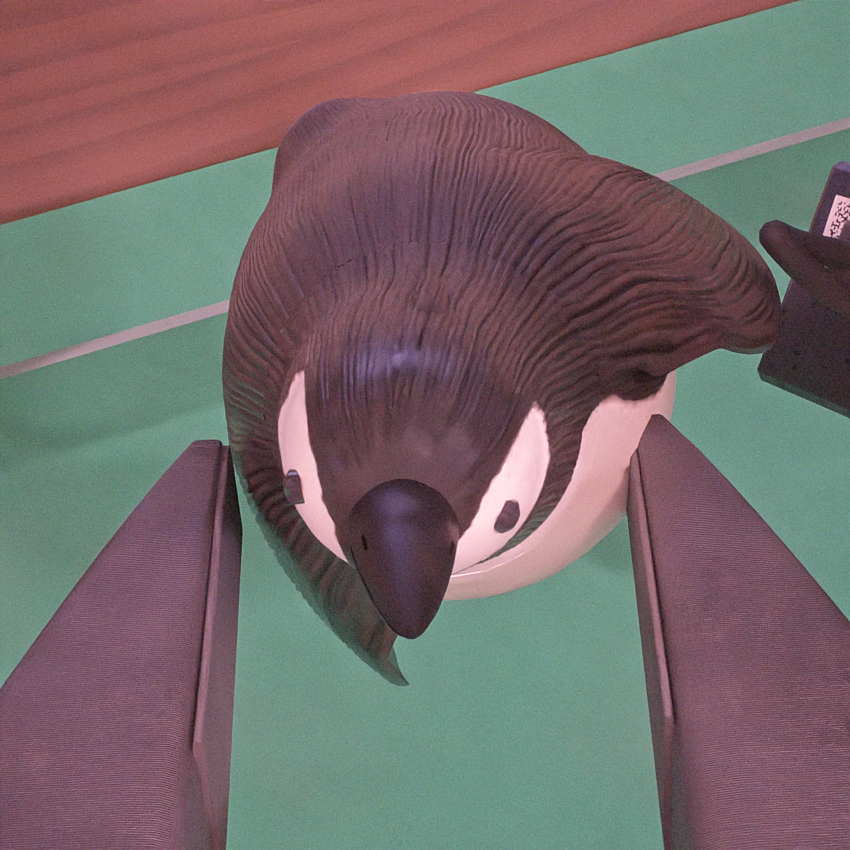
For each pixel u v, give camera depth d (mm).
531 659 738
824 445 779
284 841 706
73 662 318
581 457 330
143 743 305
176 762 303
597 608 747
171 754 304
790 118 792
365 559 276
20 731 308
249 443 349
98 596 329
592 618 745
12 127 765
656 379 356
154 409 768
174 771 301
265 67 783
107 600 328
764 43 803
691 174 823
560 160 372
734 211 818
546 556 348
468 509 284
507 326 310
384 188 349
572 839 712
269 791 713
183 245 752
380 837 708
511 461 288
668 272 353
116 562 335
